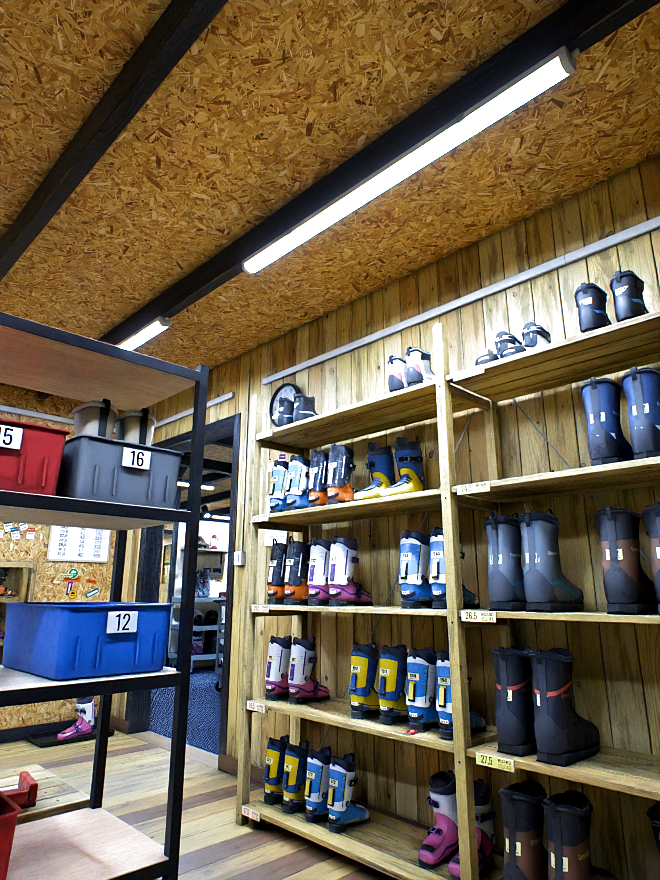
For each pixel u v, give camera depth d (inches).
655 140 83.06
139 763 136.54
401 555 90.13
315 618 119.39
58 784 65.54
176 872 48.46
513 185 92.35
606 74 72.54
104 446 52.24
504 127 80.86
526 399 94.03
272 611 113.96
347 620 112.94
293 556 107.60
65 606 47.19
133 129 81.50
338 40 68.23
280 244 95.97
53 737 159.94
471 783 72.95
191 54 70.09
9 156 86.66
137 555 180.67
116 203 97.05
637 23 66.04
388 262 114.04
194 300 117.95
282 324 140.63
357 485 117.79
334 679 112.53
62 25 66.57
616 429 70.25
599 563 81.14
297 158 86.81
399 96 75.89
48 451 48.77
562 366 81.00
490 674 89.71
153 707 203.03
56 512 52.04
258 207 97.90
